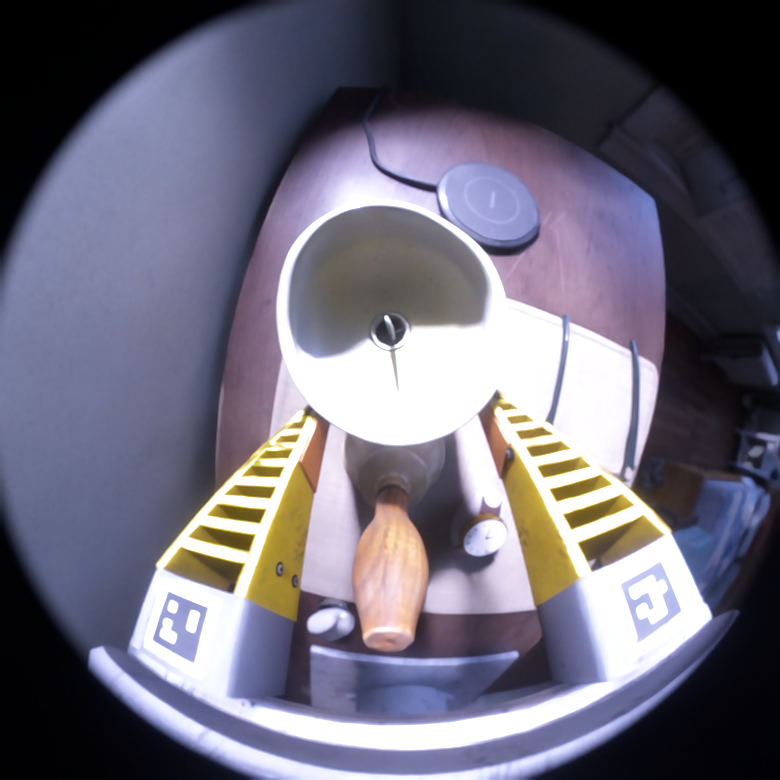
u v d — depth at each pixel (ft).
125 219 0.247
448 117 0.589
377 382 0.333
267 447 0.259
